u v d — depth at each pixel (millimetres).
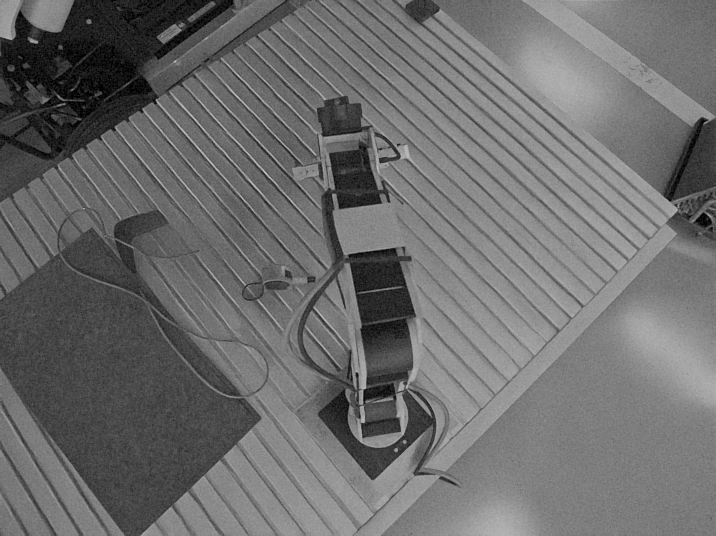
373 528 821
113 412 871
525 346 933
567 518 1613
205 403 879
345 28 1181
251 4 1864
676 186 2006
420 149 1071
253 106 1101
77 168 1055
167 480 835
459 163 1058
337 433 839
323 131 694
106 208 1012
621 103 2185
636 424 1718
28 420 867
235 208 1015
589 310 955
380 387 727
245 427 866
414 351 486
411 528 1599
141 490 828
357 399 665
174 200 1032
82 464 840
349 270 490
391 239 518
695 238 1966
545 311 950
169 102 1102
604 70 2246
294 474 845
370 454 828
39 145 2068
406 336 487
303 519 822
